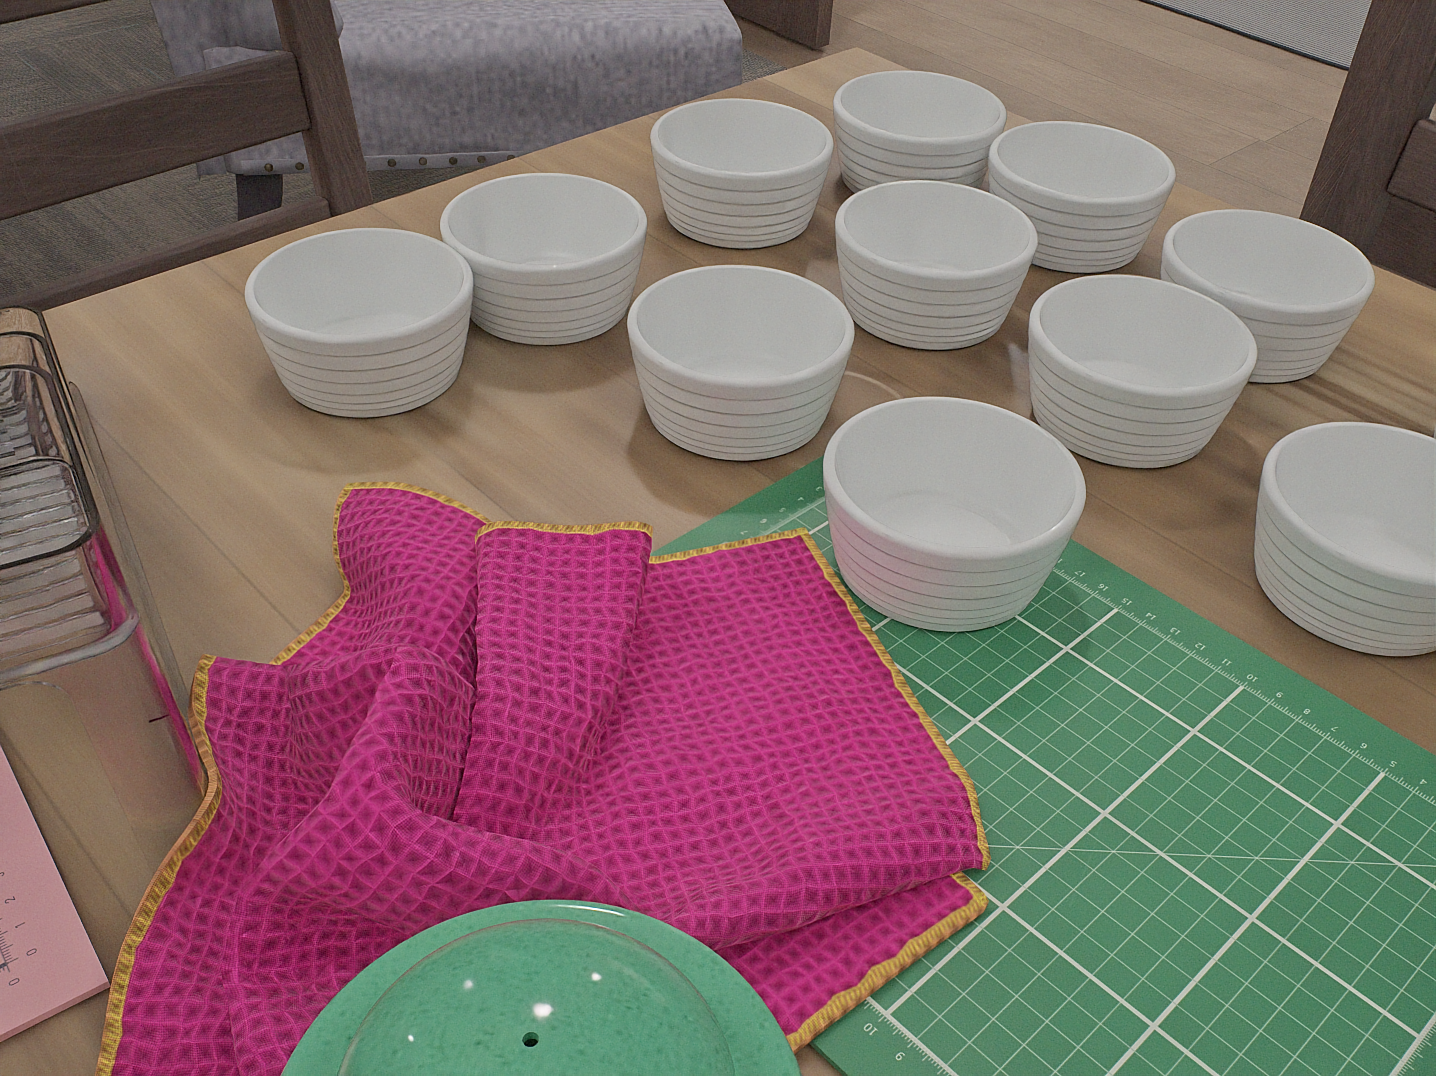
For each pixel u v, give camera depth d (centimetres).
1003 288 60.7
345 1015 22.9
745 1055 22.7
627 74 161.8
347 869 34.3
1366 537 52.7
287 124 90.4
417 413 57.3
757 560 50.4
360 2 161.1
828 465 48.1
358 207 95.4
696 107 71.5
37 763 42.6
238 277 64.9
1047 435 50.0
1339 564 46.4
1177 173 251.8
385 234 60.0
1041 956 38.6
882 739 43.6
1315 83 287.3
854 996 37.1
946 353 62.6
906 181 65.7
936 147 69.7
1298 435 51.2
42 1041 35.7
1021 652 47.7
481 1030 20.2
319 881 34.5
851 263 61.5
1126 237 67.1
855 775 42.0
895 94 76.4
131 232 218.9
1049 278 68.1
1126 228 66.6
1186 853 41.5
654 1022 20.8
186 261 89.1
